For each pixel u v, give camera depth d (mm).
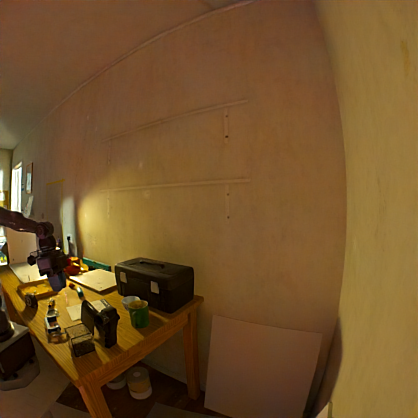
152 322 780
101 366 483
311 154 823
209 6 966
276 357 855
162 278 867
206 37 1047
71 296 928
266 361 871
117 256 1414
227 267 1014
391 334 213
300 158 846
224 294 1023
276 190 899
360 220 520
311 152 823
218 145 1026
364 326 358
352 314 496
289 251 874
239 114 970
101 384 508
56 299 863
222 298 1029
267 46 884
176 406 940
